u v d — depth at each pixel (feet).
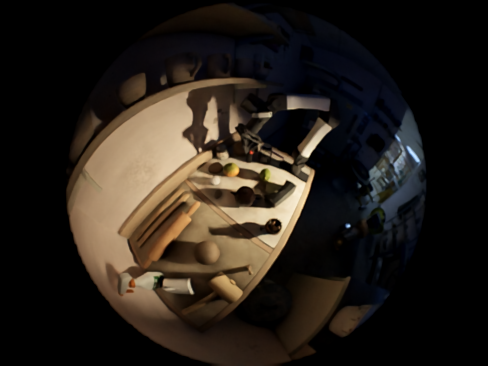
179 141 1.364
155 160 1.159
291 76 2.631
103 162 0.420
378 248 2.343
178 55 0.277
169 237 1.013
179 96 0.918
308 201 4.552
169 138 1.189
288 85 2.925
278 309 1.168
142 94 0.329
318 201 4.565
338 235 2.565
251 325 0.946
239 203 1.387
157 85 0.576
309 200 4.586
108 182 0.555
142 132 0.789
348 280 0.745
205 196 1.584
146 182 1.159
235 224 1.360
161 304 0.467
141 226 1.125
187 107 1.128
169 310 0.462
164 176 1.429
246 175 1.848
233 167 1.670
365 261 2.252
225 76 0.747
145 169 1.066
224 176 1.812
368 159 3.971
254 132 1.245
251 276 0.969
